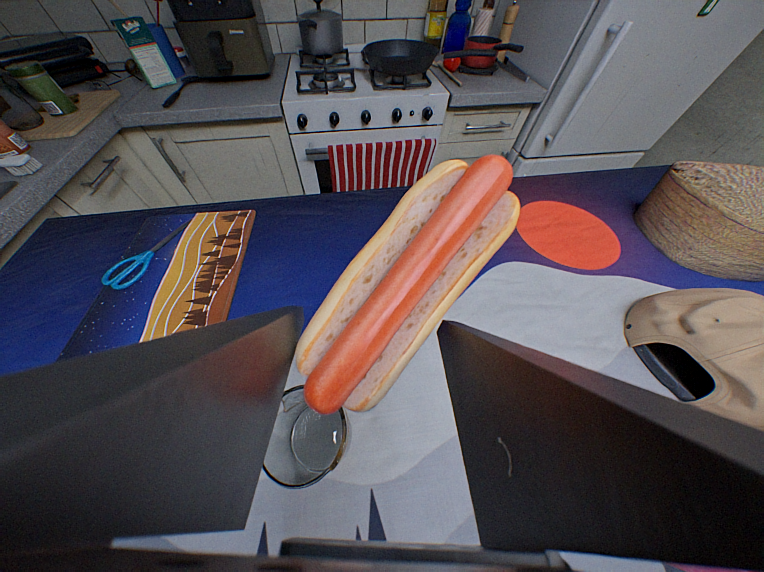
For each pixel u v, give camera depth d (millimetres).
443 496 252
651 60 757
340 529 239
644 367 325
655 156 1199
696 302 301
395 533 237
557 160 1027
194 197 1066
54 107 695
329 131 906
